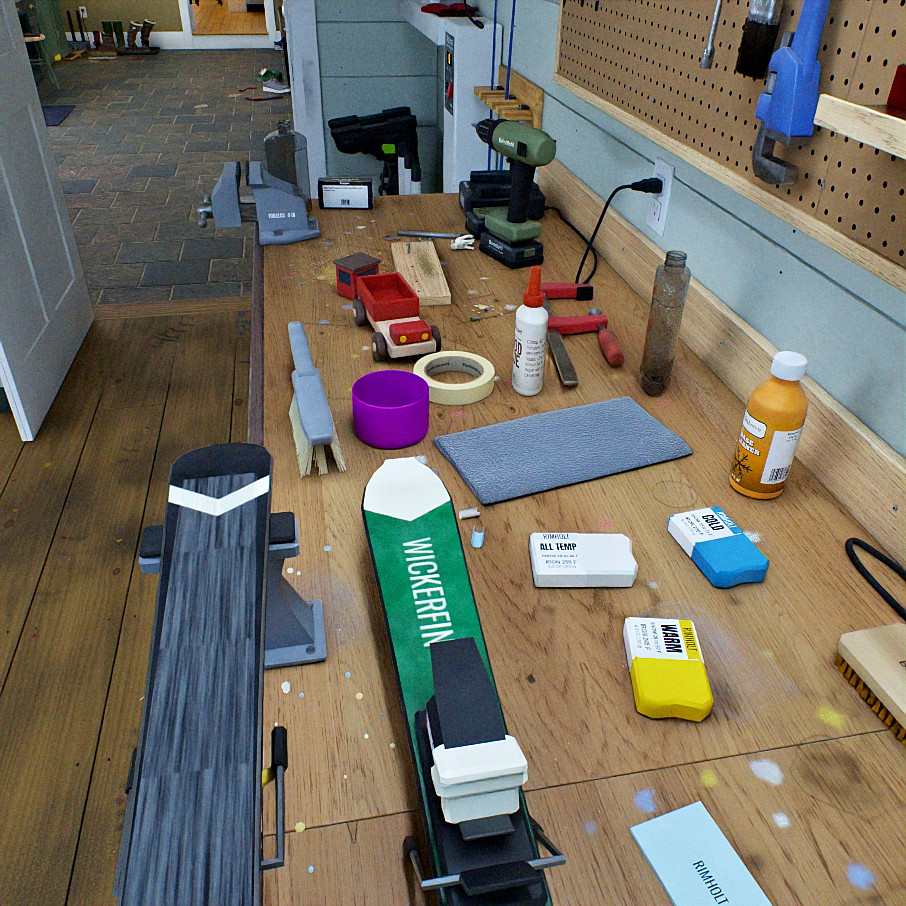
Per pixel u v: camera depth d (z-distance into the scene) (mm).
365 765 616
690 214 1222
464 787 489
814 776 614
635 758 624
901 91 716
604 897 536
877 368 852
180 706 491
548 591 777
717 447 992
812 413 934
